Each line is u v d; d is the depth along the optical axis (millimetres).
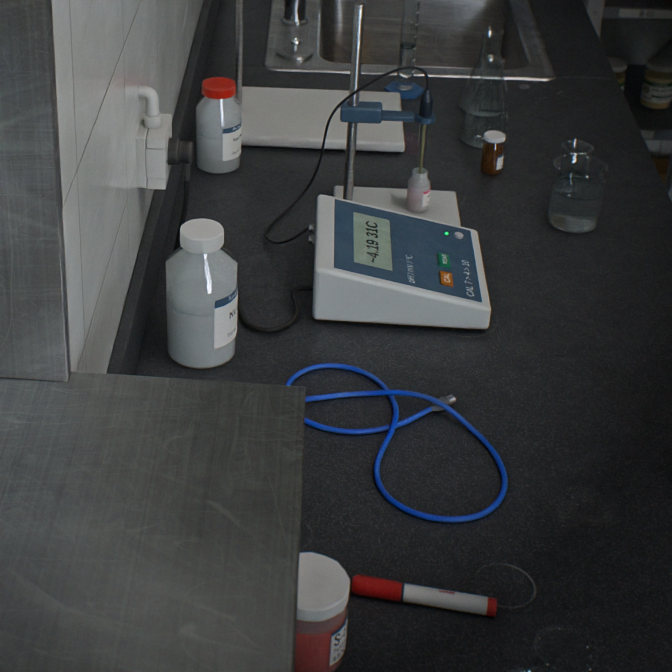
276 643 967
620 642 1241
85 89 1272
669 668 1213
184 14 2189
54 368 1242
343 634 1202
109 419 1198
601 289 1769
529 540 1360
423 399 1568
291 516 1084
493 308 1734
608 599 1288
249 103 2254
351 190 1943
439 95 2321
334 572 1204
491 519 1388
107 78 1404
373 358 1642
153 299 1766
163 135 1656
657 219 1930
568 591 1298
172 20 2011
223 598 1006
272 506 1095
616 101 2287
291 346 1667
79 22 1223
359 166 2091
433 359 1638
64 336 1224
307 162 2106
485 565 1330
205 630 979
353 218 1795
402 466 1464
